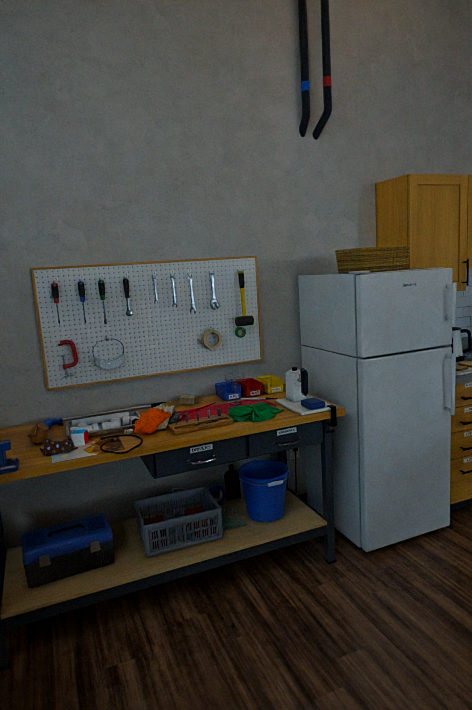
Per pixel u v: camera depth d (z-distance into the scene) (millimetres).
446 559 2674
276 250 3004
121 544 2563
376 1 3031
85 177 2538
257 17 2764
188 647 2164
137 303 2702
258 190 2907
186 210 2761
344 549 2827
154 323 2753
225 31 2707
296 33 2863
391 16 3084
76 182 2525
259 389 2868
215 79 2722
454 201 3078
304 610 2349
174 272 2757
